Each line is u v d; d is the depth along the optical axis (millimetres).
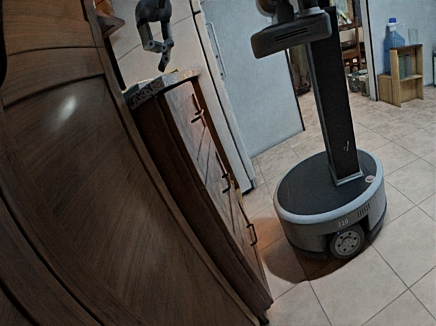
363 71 3090
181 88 537
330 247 1063
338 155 1008
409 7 2246
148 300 258
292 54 3606
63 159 117
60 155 111
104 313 150
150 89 330
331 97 850
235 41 1492
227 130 1337
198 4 819
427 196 1397
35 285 59
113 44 576
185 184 498
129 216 266
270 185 1702
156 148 405
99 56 185
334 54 757
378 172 1120
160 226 376
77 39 112
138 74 775
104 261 179
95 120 191
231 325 579
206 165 633
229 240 665
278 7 602
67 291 102
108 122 232
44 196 84
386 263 1111
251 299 819
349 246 1108
